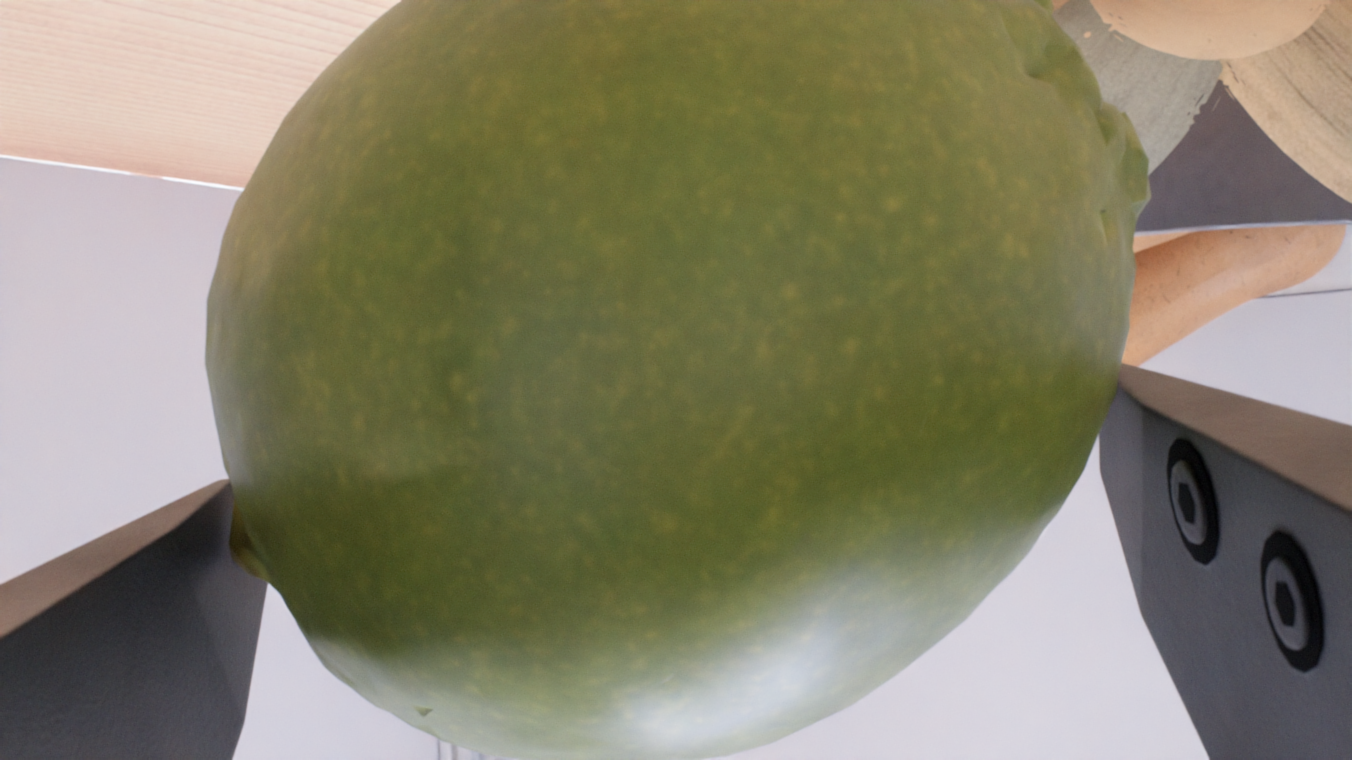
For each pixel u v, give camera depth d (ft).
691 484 0.318
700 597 0.327
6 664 0.315
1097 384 0.355
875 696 2.373
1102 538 2.204
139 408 2.220
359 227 0.337
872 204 0.318
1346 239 1.863
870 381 0.318
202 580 0.404
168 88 1.746
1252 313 2.103
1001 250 0.326
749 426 0.316
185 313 2.303
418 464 0.330
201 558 0.405
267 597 2.404
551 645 0.335
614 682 0.342
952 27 0.339
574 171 0.320
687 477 0.318
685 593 0.326
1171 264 1.754
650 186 0.317
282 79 1.744
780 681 0.349
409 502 0.334
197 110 1.866
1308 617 0.293
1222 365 2.123
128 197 2.222
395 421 0.331
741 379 0.315
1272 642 0.315
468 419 0.324
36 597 0.342
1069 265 0.337
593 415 0.317
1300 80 1.241
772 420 0.316
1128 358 1.790
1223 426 0.339
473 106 0.331
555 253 0.318
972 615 2.300
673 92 0.321
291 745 2.420
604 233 0.316
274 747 2.389
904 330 0.319
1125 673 2.179
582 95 0.324
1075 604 2.221
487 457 0.324
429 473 0.330
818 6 0.330
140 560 0.372
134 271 2.226
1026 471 0.343
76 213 2.141
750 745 0.379
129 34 1.513
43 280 2.088
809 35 0.326
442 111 0.334
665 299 0.314
